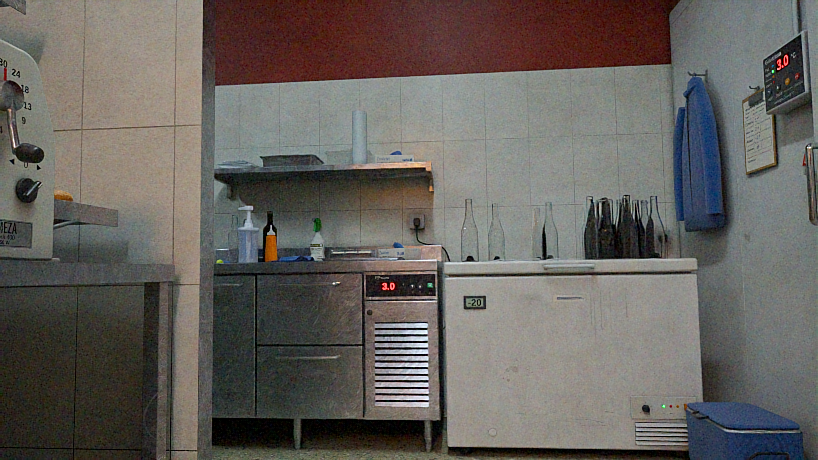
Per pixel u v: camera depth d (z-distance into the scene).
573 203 3.245
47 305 1.422
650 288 2.461
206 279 1.425
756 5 2.320
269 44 3.500
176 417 1.370
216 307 2.647
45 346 1.415
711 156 2.562
